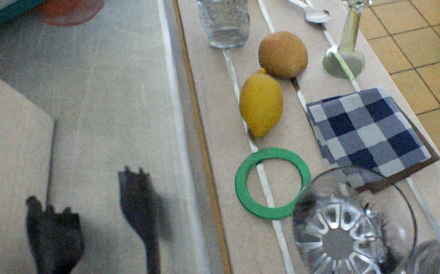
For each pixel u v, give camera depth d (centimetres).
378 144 28.5
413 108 139.4
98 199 19.4
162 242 18.1
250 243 24.3
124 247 17.9
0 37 26.9
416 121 31.3
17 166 17.5
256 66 34.6
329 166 27.6
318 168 28.0
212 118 30.6
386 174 27.2
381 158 27.7
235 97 32.1
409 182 27.3
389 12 176.6
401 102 32.5
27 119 19.5
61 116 22.7
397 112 29.7
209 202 24.1
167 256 17.7
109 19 28.7
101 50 26.5
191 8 39.8
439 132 132.8
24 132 18.9
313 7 40.4
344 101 30.3
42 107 23.0
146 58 26.1
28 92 23.8
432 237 25.0
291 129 30.2
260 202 26.1
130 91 24.2
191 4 40.2
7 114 17.9
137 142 21.7
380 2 181.4
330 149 28.2
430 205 26.5
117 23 28.4
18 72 24.8
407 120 30.2
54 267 15.6
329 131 29.1
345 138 28.8
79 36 27.3
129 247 17.9
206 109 31.2
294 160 27.7
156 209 17.4
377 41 162.9
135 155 21.2
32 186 18.2
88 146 21.4
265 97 26.3
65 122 22.4
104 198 19.5
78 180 20.0
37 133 20.0
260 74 27.8
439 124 135.1
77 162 20.7
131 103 23.5
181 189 20.0
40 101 23.3
